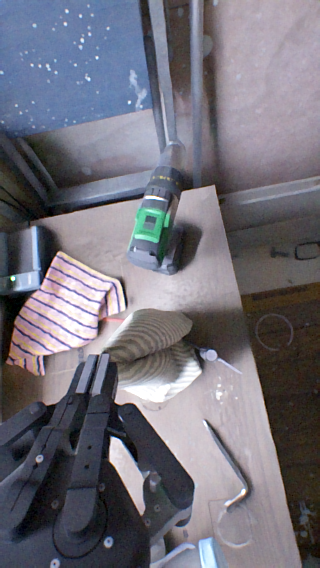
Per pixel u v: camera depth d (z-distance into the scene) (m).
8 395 0.573
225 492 0.496
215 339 0.558
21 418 0.150
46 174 0.764
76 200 0.772
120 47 0.467
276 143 0.918
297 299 1.332
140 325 0.303
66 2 0.404
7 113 0.540
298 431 1.208
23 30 0.426
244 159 0.975
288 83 0.701
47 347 0.555
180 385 0.538
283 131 0.868
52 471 0.127
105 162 0.876
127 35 0.451
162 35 0.457
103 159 0.861
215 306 0.573
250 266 1.376
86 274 0.611
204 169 0.994
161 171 0.402
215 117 0.770
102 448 0.132
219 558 0.345
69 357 0.578
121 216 0.641
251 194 1.189
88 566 0.099
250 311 1.345
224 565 0.355
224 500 0.485
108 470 0.128
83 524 0.103
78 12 0.417
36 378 0.575
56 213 0.860
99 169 0.904
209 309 0.573
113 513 0.113
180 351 0.524
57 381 0.570
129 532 0.108
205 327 0.565
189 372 0.538
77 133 0.748
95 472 0.122
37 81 0.496
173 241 0.537
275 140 0.903
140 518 0.114
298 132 0.883
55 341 0.562
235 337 0.555
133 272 0.607
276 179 1.138
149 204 0.388
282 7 0.533
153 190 0.397
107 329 0.584
